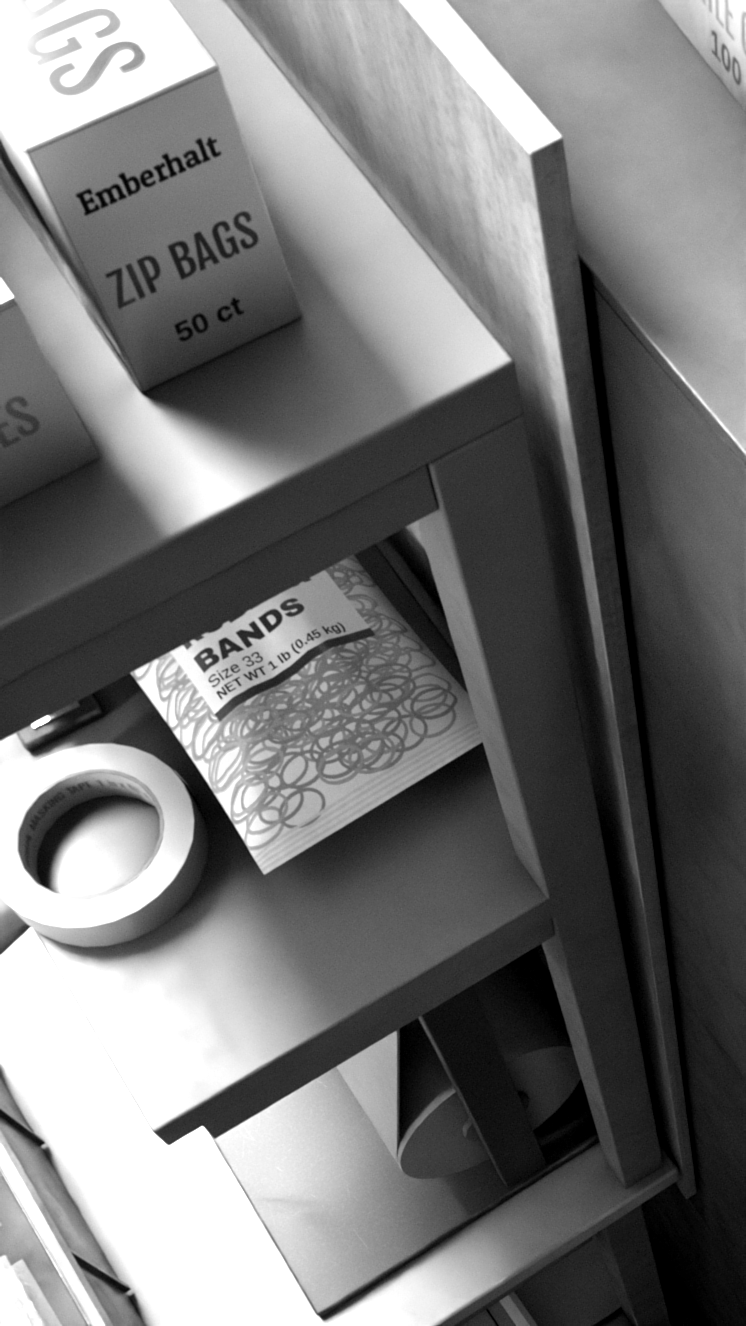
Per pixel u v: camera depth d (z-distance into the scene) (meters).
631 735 0.778
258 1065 0.851
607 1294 2.079
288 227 0.576
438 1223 1.387
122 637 0.554
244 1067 0.851
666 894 0.944
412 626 0.947
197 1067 0.851
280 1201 1.395
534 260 0.523
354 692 0.871
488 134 0.498
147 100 0.472
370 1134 1.416
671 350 0.519
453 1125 1.266
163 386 0.552
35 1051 1.459
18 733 0.914
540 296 0.536
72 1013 1.471
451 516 0.598
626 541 0.651
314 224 0.577
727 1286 1.748
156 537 0.530
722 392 0.513
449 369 0.554
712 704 0.671
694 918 0.916
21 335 0.490
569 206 0.503
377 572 0.961
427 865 0.892
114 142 0.477
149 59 0.476
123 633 0.553
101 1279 1.318
